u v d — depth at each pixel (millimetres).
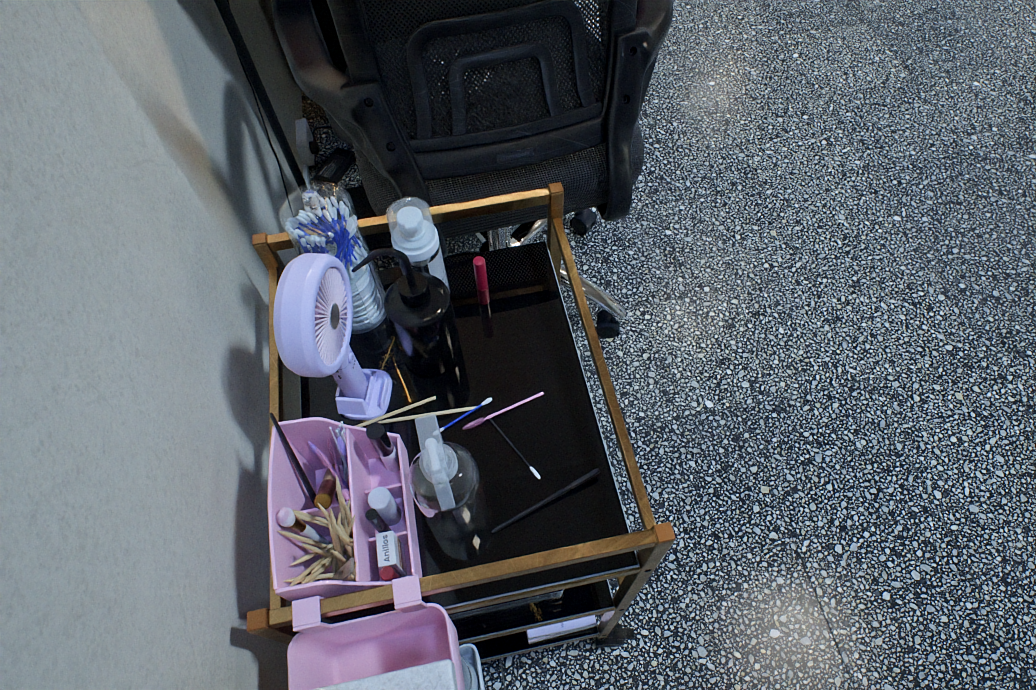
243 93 1341
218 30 1249
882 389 1418
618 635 1135
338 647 636
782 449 1355
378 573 622
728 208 1697
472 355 749
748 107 1892
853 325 1504
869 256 1603
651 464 1348
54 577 349
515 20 854
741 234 1652
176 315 557
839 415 1390
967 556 1235
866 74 1950
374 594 528
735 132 1841
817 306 1533
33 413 357
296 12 964
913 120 1843
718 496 1309
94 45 503
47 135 419
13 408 342
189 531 508
